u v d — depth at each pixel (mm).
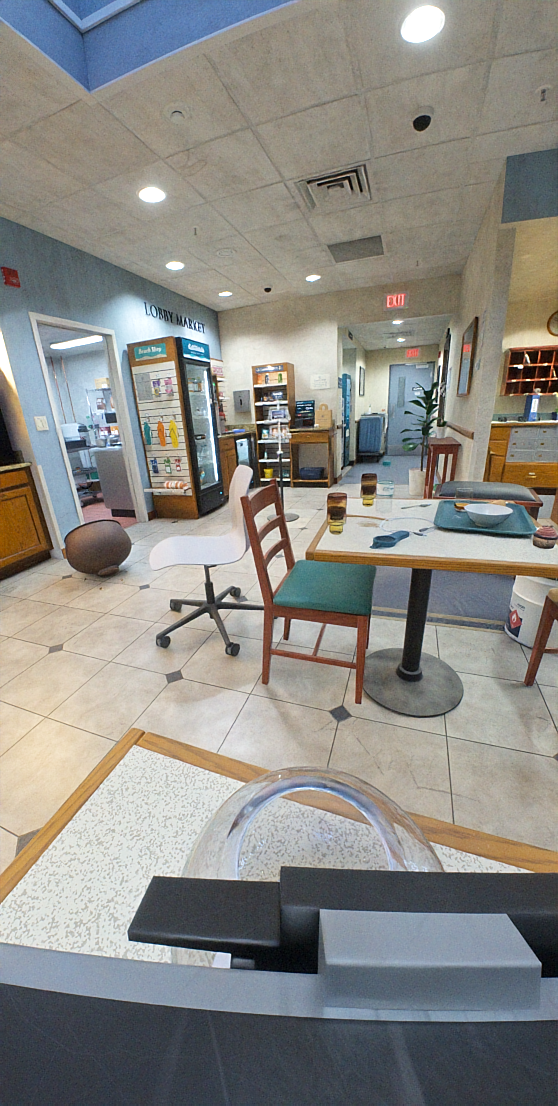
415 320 5493
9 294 2645
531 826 1007
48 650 1992
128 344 3796
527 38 1338
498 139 2005
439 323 5747
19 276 2696
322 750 1304
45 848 362
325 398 5505
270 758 1287
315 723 1421
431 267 4127
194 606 2367
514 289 3753
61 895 322
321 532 1269
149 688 1664
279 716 1466
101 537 2688
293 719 1447
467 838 348
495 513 1254
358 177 2632
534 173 2153
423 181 2449
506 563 941
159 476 4329
